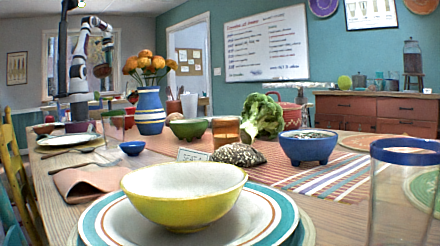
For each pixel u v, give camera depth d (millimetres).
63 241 279
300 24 3330
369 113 2380
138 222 326
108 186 470
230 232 302
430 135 1960
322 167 571
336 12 2947
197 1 4818
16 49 4068
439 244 228
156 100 1091
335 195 411
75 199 395
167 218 267
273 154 709
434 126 1917
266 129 889
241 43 4127
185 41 6602
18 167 896
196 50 6816
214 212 278
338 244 275
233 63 4304
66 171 505
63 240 281
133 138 1029
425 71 2293
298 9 3312
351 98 2501
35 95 4466
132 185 327
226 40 4358
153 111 1070
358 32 2793
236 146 618
